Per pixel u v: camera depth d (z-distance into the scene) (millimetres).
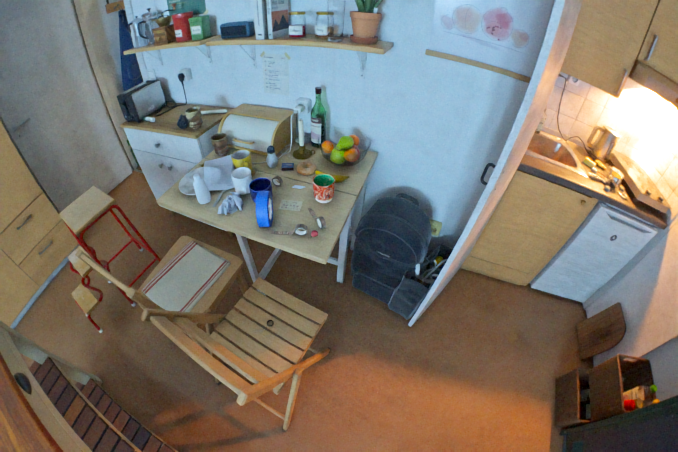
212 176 1141
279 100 1324
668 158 869
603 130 1120
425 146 1220
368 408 1156
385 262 1359
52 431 361
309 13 963
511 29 730
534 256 1423
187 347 604
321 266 1737
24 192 1151
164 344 1313
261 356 912
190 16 1028
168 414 1056
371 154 1304
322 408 1154
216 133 1362
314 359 1053
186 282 1099
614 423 645
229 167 1205
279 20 925
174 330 653
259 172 1181
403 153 1291
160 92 1418
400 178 1399
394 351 1361
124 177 2335
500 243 1466
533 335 1381
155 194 1798
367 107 1193
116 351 1237
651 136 1015
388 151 1315
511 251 1471
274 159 1173
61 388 691
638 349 856
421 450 1004
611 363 859
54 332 1229
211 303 1046
